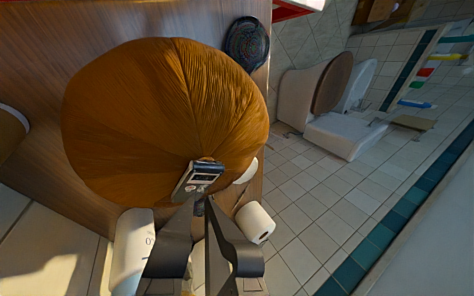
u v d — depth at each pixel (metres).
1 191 0.156
